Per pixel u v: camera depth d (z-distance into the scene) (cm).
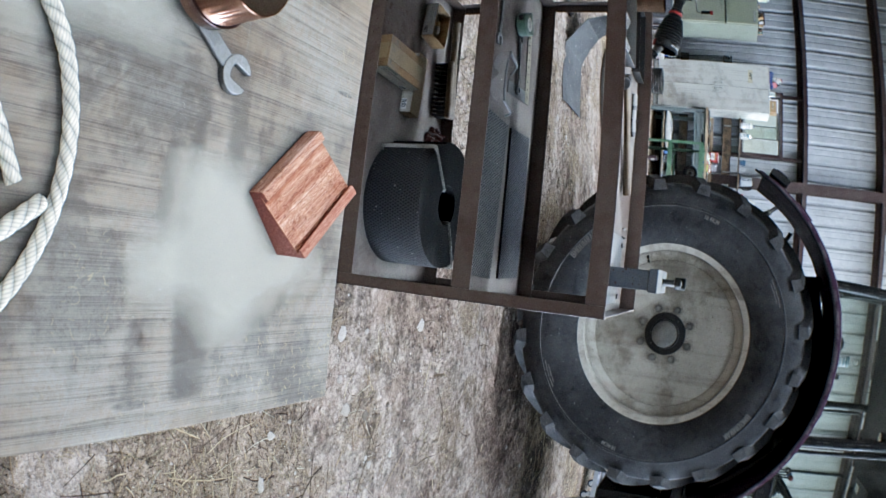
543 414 327.1
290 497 184.7
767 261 281.8
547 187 401.6
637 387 322.0
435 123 220.3
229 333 49.1
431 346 267.2
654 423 306.8
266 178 50.5
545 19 209.5
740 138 857.6
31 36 29.7
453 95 215.4
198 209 44.7
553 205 418.5
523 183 202.1
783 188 280.2
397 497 252.0
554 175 414.5
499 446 368.5
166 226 42.1
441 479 292.8
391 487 246.3
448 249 196.8
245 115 48.2
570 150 448.4
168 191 41.9
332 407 202.9
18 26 28.7
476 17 276.6
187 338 44.8
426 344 262.6
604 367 330.6
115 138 37.0
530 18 186.0
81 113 34.2
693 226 299.4
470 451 324.2
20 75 29.6
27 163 31.1
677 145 927.4
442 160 186.6
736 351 299.5
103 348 37.6
